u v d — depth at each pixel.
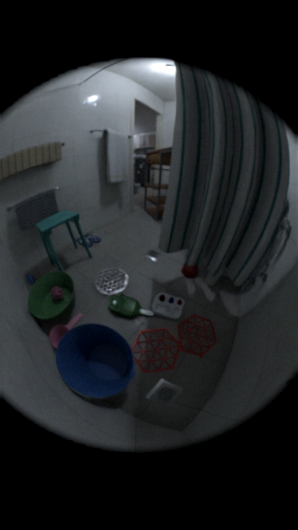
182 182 0.474
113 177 1.182
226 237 0.470
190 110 0.219
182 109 0.222
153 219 1.700
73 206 1.076
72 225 1.164
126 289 0.792
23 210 0.615
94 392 0.198
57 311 0.614
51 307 0.628
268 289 0.379
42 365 0.204
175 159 0.430
